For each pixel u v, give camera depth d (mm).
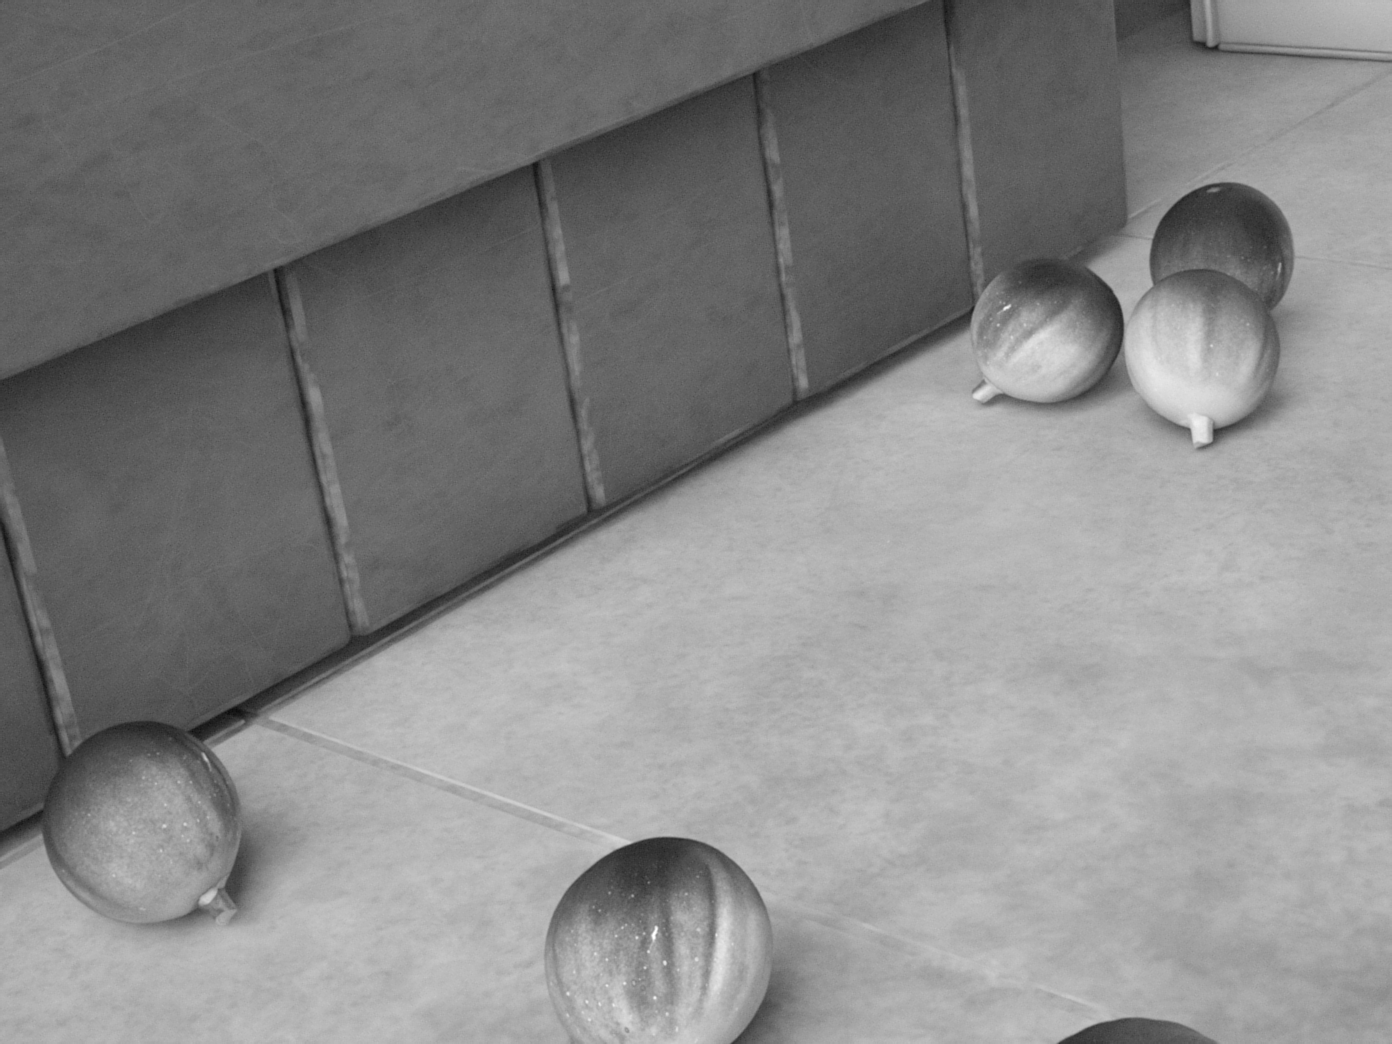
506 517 770
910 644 710
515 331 758
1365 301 898
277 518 708
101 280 629
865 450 838
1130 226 1005
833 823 630
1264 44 1196
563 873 625
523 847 639
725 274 819
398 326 726
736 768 661
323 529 721
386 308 721
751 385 838
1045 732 656
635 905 523
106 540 669
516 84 713
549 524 784
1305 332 879
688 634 734
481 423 756
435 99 693
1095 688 673
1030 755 646
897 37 857
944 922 584
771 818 636
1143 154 1087
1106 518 766
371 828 658
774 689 697
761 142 824
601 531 808
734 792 650
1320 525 742
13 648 655
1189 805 615
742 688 700
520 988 583
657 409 808
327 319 707
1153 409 811
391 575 742
